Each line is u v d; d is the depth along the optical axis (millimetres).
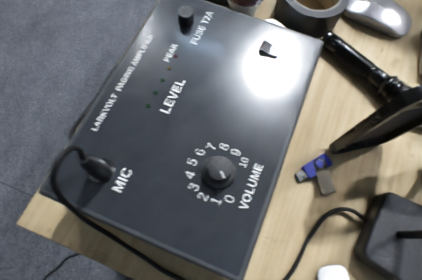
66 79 1369
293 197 367
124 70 327
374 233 323
